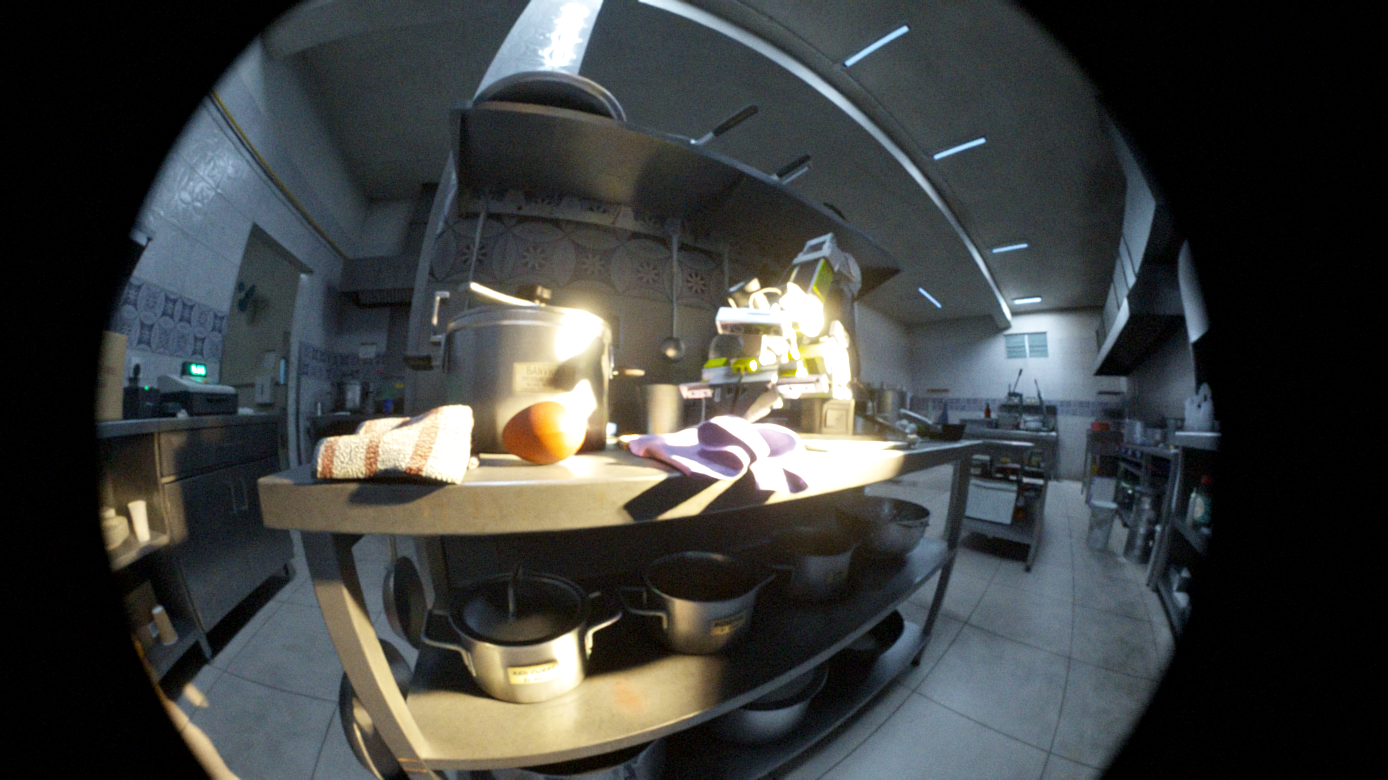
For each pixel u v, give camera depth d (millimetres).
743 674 429
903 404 948
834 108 1312
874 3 480
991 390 4685
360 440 181
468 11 554
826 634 507
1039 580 984
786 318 370
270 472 897
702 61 1130
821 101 1284
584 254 763
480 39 899
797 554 644
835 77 1207
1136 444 902
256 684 322
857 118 1362
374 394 2215
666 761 506
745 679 417
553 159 568
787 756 486
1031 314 3579
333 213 1632
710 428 355
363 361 2468
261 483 132
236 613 519
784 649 482
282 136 584
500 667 336
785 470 317
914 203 2051
